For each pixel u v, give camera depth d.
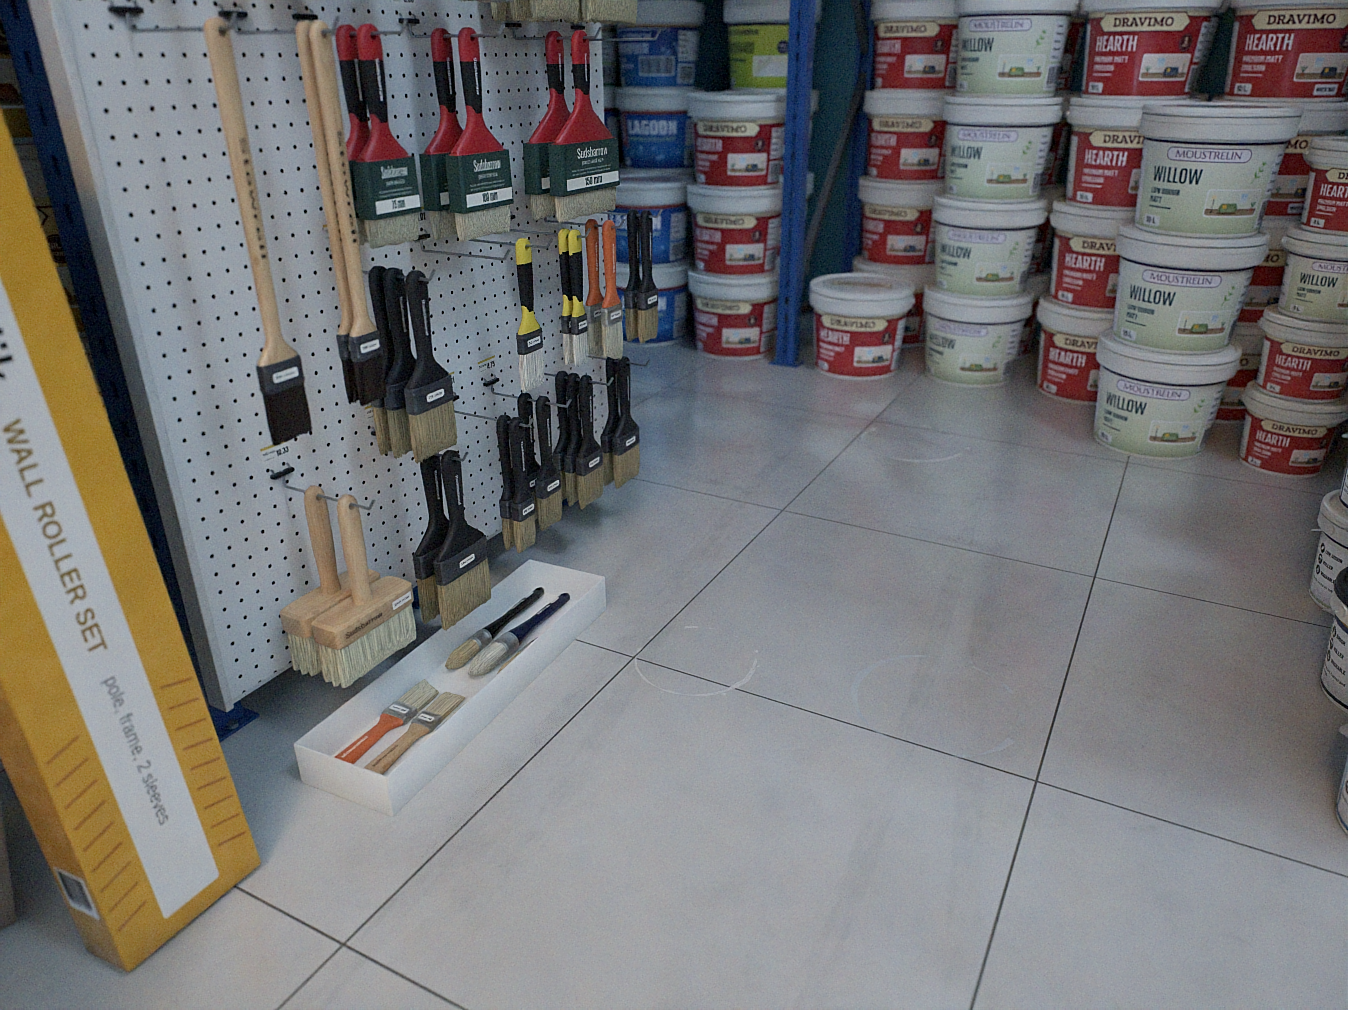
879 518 1.932
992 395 2.627
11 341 0.826
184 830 1.009
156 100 0.992
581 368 1.801
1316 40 2.049
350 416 1.314
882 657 1.486
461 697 1.376
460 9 1.347
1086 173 2.365
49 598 0.871
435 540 1.373
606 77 3.230
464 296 1.472
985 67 2.366
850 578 1.711
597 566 1.755
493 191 1.312
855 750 1.287
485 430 1.582
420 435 1.247
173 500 1.096
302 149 1.161
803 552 1.801
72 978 0.973
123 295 0.998
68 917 1.042
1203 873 1.091
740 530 1.886
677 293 3.048
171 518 1.112
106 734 0.927
